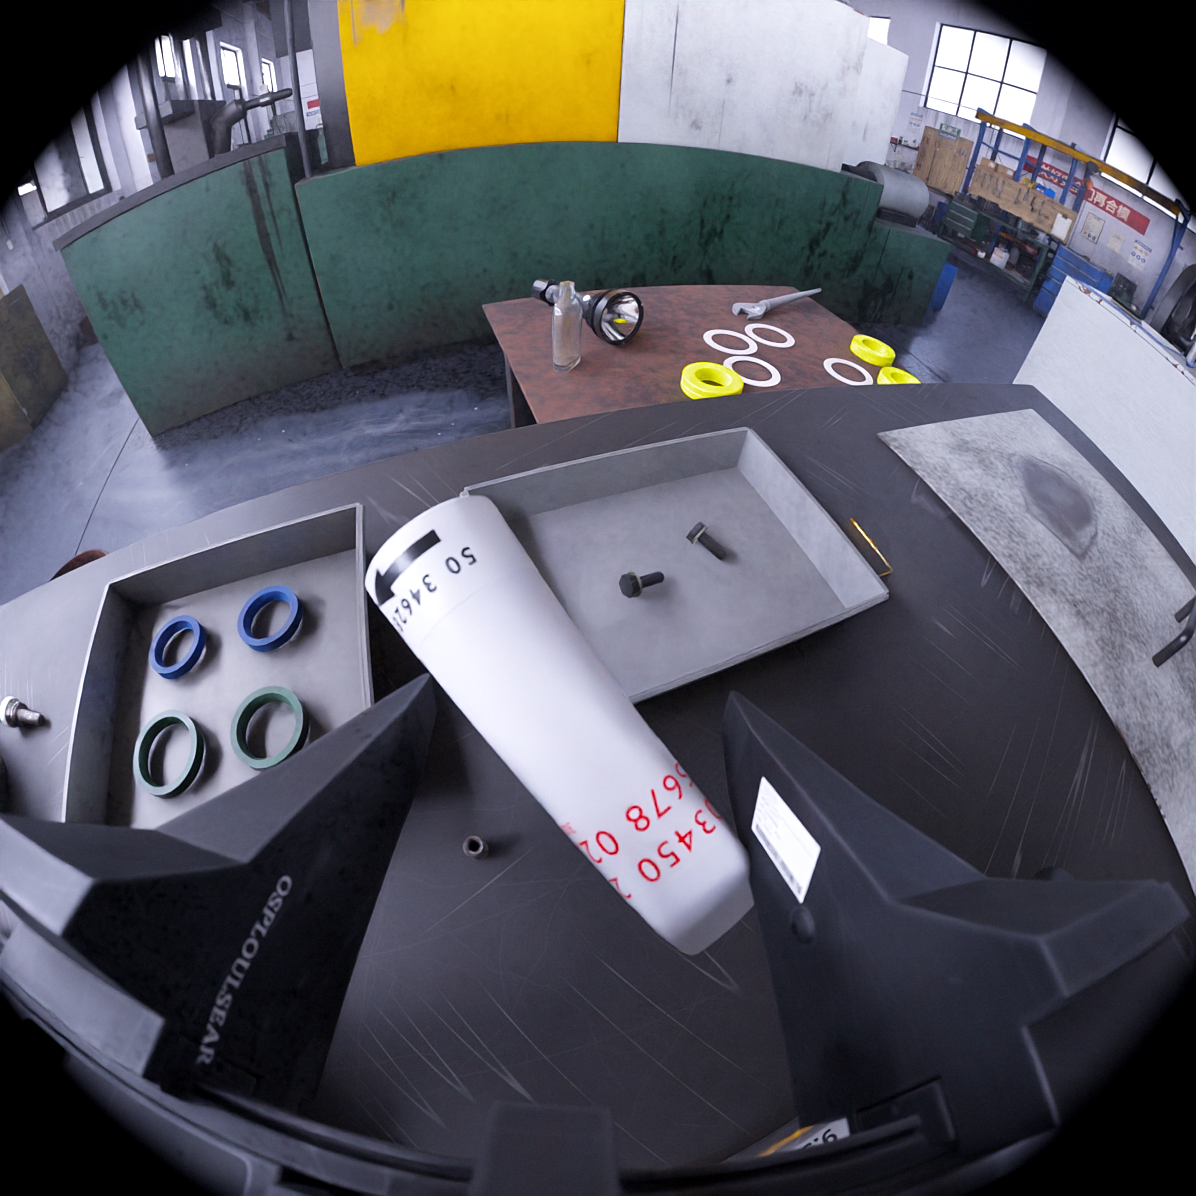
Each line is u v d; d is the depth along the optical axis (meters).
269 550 0.231
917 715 0.204
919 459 0.316
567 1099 0.116
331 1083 0.110
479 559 0.084
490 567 0.084
